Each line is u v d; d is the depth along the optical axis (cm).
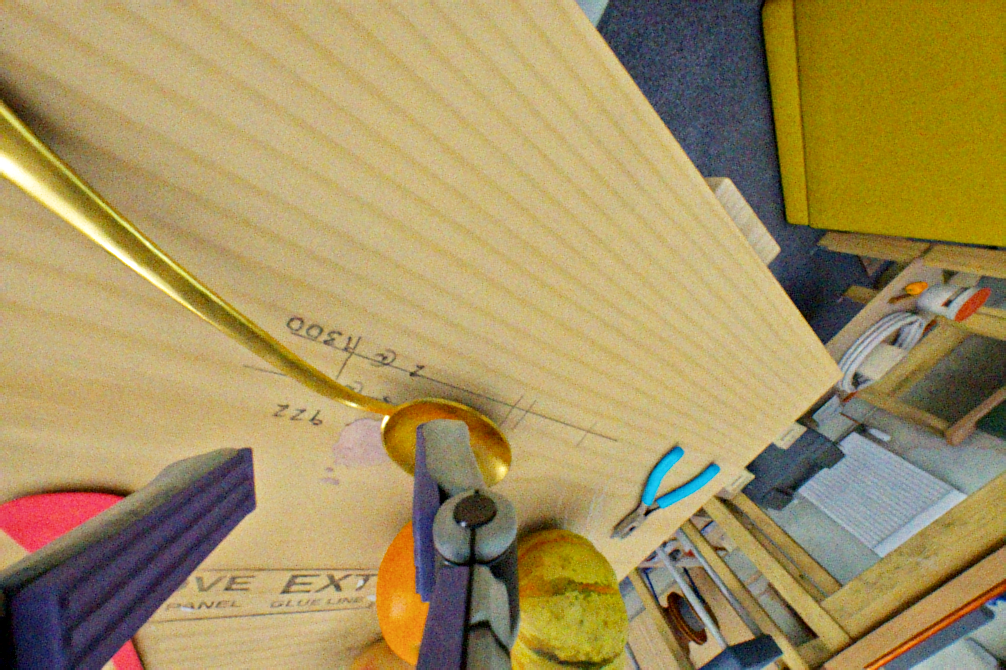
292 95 8.7
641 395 20.3
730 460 29.6
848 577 186.9
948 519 80.4
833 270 143.5
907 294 110.3
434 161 10.5
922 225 85.4
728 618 219.5
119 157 8.2
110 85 7.6
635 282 15.6
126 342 10.2
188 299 8.3
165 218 9.1
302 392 13.0
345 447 14.9
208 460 5.7
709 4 76.2
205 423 12.3
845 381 120.1
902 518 177.1
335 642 23.2
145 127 8.1
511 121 10.6
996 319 115.6
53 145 7.8
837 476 203.9
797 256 131.1
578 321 15.7
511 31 9.5
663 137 12.5
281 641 21.0
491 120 10.4
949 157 72.0
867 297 147.1
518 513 22.5
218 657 19.7
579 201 12.7
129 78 7.6
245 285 10.5
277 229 10.0
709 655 219.4
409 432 14.7
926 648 90.3
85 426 11.0
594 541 28.8
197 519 5.1
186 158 8.6
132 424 11.5
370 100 9.2
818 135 89.4
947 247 100.0
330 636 22.6
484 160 10.9
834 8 69.3
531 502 22.4
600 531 28.2
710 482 30.6
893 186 84.2
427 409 14.6
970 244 170.7
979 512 77.4
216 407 12.1
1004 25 55.0
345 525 17.6
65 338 9.7
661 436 23.6
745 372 22.9
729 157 98.3
